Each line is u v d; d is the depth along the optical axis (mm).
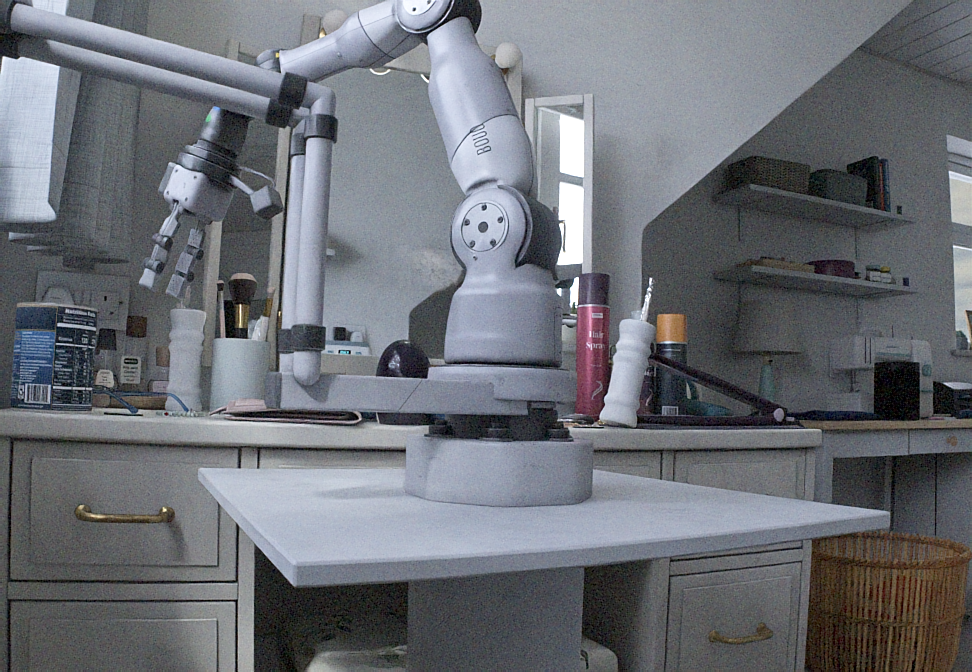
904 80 3208
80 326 777
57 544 735
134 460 772
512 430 579
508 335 583
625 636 1047
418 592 577
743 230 2789
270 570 1195
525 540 415
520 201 600
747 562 1039
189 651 774
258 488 589
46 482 736
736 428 1045
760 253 2819
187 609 780
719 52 1627
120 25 1007
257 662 1207
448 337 612
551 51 1475
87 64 503
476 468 552
